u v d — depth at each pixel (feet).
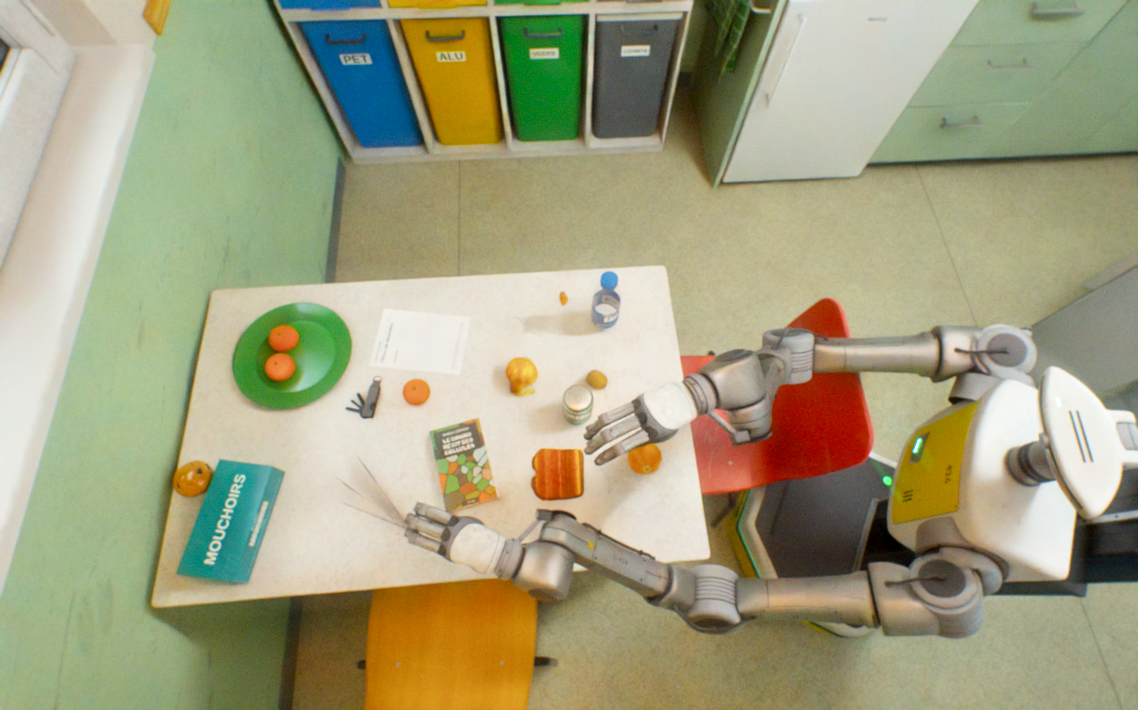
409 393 4.116
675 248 7.699
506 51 6.766
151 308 3.958
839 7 5.636
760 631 5.922
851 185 8.213
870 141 7.449
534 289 4.634
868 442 3.958
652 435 2.626
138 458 3.747
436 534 2.903
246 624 4.871
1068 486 2.543
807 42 5.978
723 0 6.587
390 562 3.803
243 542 3.636
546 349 4.434
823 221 7.952
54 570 3.081
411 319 4.487
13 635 2.832
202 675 4.252
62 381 2.979
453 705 4.282
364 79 6.928
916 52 6.210
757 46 6.133
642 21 6.510
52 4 3.532
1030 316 7.477
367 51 6.577
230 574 3.562
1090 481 2.505
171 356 4.134
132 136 3.603
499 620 4.548
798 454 4.684
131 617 3.600
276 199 5.911
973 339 3.587
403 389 4.145
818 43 6.000
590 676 5.712
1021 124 7.496
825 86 6.541
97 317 3.483
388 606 4.560
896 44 6.093
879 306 7.459
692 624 3.418
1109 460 2.505
